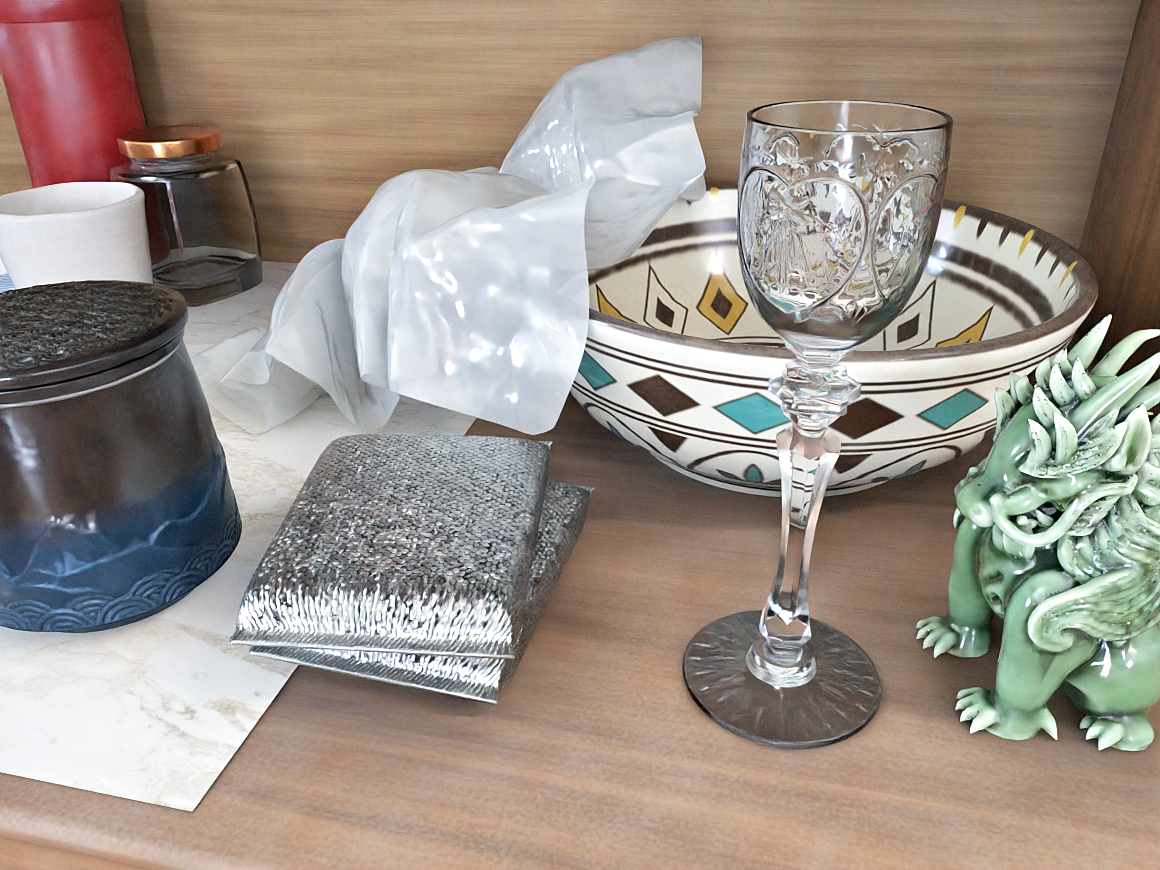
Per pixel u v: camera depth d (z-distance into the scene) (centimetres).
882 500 38.4
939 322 46.0
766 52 54.3
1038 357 32.5
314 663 28.3
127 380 28.2
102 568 29.2
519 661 29.4
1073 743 26.7
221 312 59.2
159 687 29.1
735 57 54.9
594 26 55.9
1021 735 26.7
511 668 28.6
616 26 55.6
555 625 31.6
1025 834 24.0
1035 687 25.8
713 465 35.2
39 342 27.6
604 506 38.3
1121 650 25.7
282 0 59.6
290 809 25.0
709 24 54.4
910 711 27.9
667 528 36.8
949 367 30.5
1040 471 24.2
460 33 57.9
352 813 24.9
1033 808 24.7
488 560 28.1
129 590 30.0
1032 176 54.1
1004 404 25.6
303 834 24.3
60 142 58.8
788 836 24.1
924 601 32.5
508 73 58.4
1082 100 51.7
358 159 63.4
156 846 24.1
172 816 24.9
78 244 50.9
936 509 37.7
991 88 52.5
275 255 68.3
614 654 30.3
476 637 26.3
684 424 33.9
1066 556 24.8
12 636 31.4
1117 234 49.0
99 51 58.0
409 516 30.2
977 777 25.7
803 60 54.1
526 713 28.0
